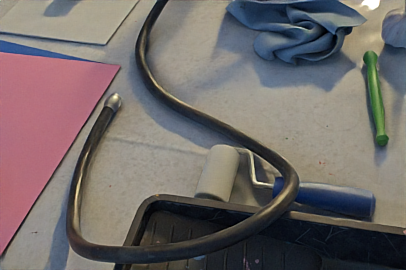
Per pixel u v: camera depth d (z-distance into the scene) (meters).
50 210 0.521
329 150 0.529
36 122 0.615
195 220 0.451
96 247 0.413
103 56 0.696
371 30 0.661
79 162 0.544
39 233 0.503
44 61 0.701
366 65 0.605
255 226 0.395
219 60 0.657
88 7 0.785
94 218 0.507
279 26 0.638
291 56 0.619
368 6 0.698
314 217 0.416
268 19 0.700
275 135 0.553
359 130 0.543
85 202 0.523
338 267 0.432
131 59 0.683
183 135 0.572
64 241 0.493
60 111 0.623
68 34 0.739
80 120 0.607
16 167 0.566
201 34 0.702
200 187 0.477
